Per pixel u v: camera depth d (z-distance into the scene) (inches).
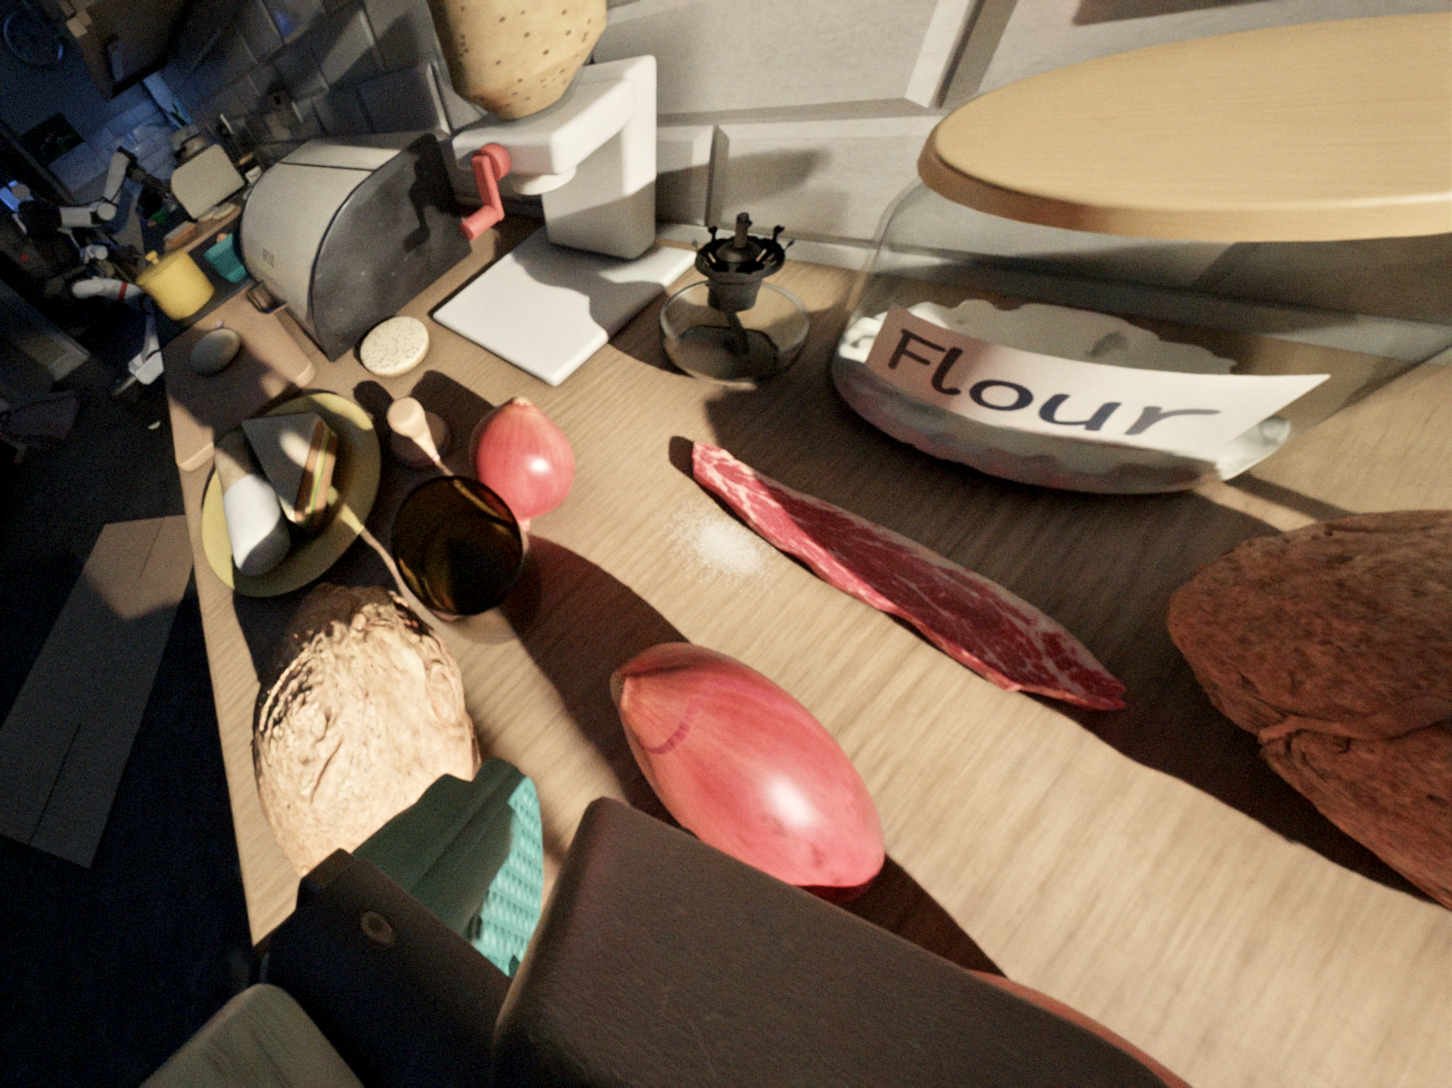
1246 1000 4.55
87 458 95.43
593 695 8.47
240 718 11.21
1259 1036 4.42
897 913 5.68
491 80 11.10
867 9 9.09
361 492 13.73
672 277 14.49
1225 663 4.84
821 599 7.98
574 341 14.30
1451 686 3.76
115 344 144.92
